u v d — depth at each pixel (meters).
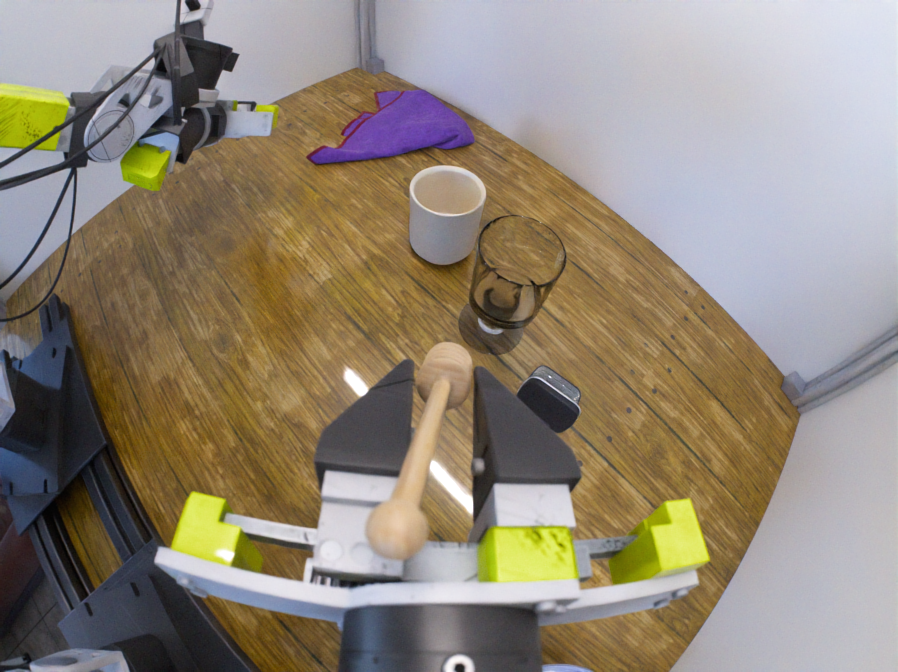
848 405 0.312
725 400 0.421
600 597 0.088
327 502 0.100
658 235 0.510
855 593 0.140
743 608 0.262
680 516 0.101
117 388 0.372
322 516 0.096
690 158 0.394
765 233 0.367
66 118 0.170
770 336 0.437
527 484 0.108
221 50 0.249
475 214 0.399
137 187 0.520
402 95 0.624
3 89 0.112
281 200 0.510
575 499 0.363
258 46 0.513
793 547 0.261
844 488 0.241
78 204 0.449
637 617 0.306
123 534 0.274
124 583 0.242
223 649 0.234
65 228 0.452
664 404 0.414
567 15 0.373
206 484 0.341
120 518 0.275
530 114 0.540
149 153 0.262
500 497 0.104
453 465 0.373
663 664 0.278
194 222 0.487
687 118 0.361
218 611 0.284
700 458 0.387
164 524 0.315
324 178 0.533
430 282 0.463
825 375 0.370
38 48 0.219
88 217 0.482
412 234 0.444
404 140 0.556
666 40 0.309
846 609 0.138
